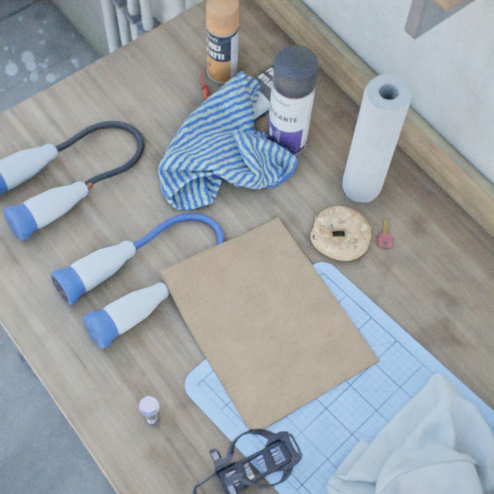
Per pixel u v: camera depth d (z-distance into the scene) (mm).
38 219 1304
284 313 1276
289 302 1284
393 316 1285
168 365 1244
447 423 1167
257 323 1268
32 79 2541
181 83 1475
